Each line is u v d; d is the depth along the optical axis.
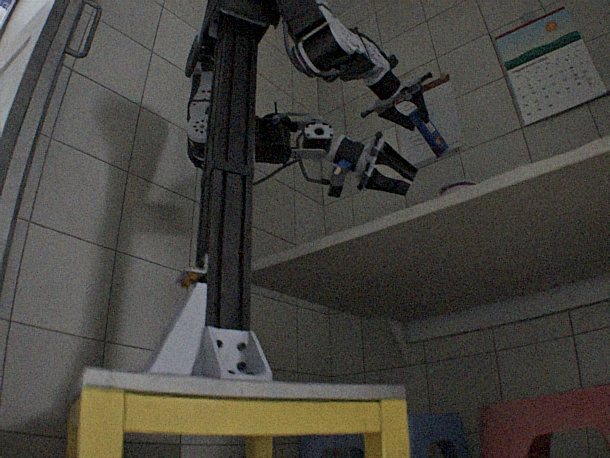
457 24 1.527
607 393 0.486
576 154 0.541
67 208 0.915
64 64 0.997
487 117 1.344
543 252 0.825
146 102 1.169
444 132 1.423
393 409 0.458
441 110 1.462
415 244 0.770
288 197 1.526
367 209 1.541
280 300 1.347
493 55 1.392
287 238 1.458
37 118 0.549
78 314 0.867
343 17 1.958
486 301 1.124
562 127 1.173
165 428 0.352
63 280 0.864
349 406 0.439
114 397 0.342
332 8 2.033
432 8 1.628
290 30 0.695
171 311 1.045
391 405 0.459
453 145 1.379
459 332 1.169
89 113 1.021
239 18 0.804
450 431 0.773
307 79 1.871
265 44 1.705
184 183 1.193
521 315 1.075
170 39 1.307
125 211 1.028
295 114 0.858
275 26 0.796
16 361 0.741
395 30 1.720
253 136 0.711
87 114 1.016
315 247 0.787
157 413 0.354
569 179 0.579
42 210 0.869
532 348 1.058
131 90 1.140
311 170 1.684
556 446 0.937
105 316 0.913
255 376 0.496
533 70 1.265
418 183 1.439
